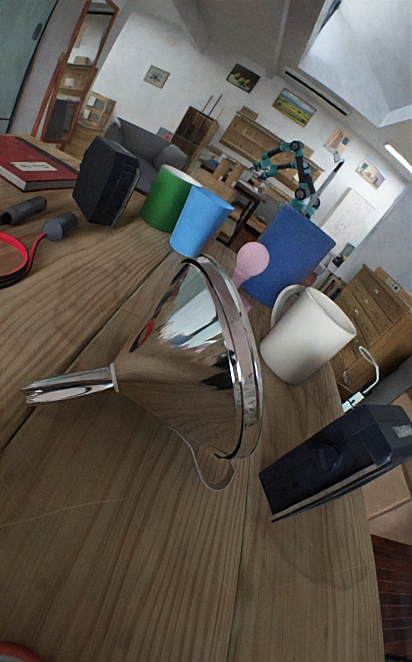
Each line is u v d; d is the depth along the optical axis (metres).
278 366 0.321
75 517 0.125
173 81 4.114
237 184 2.261
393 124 2.752
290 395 0.318
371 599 0.161
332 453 0.144
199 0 2.353
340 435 0.153
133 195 0.539
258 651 0.107
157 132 4.649
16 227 0.266
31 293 0.217
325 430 0.162
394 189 4.376
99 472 0.151
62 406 0.167
